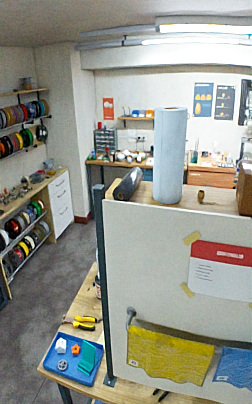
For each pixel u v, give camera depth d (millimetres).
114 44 2894
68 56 3001
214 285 631
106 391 905
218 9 1565
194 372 677
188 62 2832
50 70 3147
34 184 3014
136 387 915
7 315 2365
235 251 579
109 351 886
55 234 3357
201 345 644
